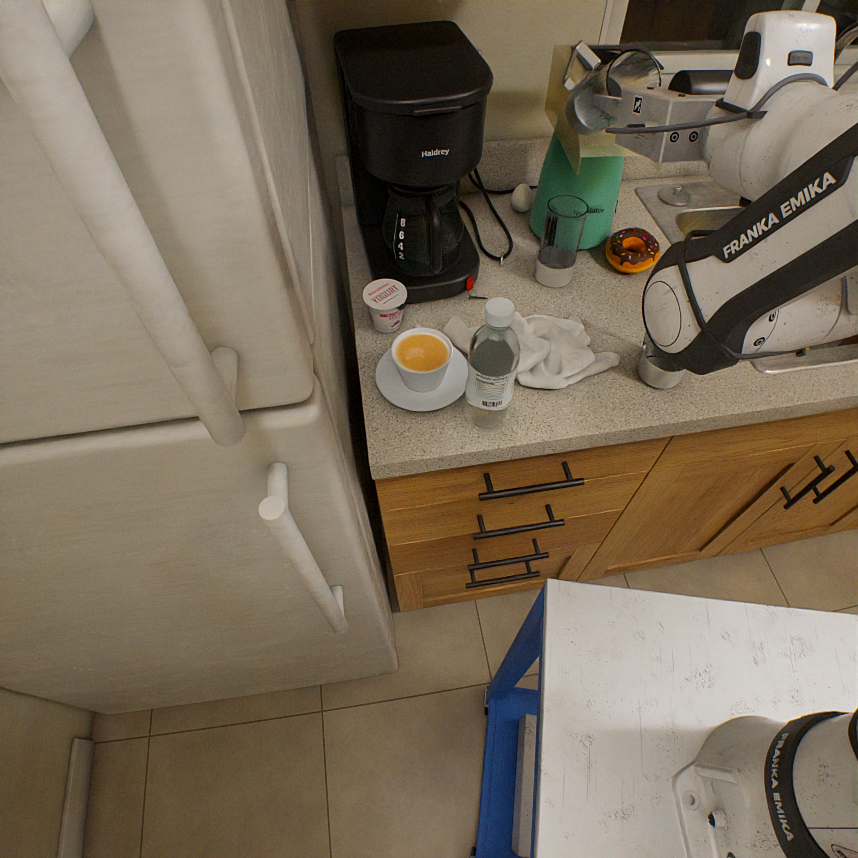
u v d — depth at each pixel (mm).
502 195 1087
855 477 1169
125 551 562
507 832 1024
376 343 849
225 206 268
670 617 576
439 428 753
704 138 427
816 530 1437
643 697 530
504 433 747
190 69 215
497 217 1027
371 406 777
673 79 453
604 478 926
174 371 276
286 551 479
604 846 458
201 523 537
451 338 840
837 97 319
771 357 823
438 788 1249
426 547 1051
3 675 883
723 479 1040
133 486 462
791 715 515
